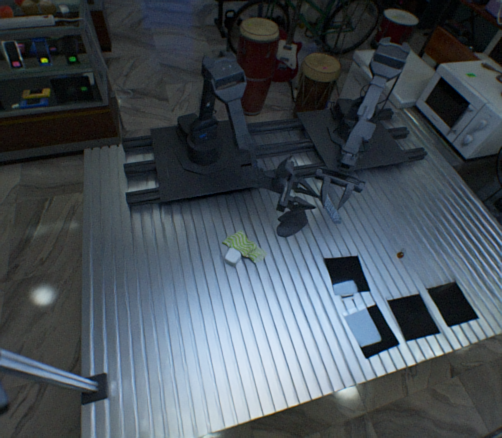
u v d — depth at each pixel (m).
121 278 0.937
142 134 2.582
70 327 1.678
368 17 4.327
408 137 1.446
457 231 1.148
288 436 1.480
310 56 2.474
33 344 1.613
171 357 0.836
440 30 1.968
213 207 1.117
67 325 1.682
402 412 1.577
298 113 1.396
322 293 0.964
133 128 2.615
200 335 0.863
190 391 0.793
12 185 2.180
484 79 1.468
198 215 1.092
